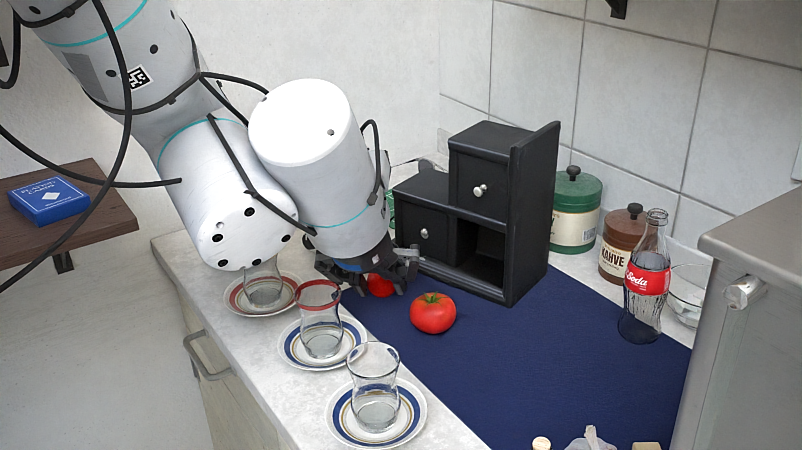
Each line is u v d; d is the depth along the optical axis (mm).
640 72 928
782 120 786
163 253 1066
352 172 642
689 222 935
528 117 1140
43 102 940
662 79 902
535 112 1122
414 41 1251
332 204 658
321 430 735
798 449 399
